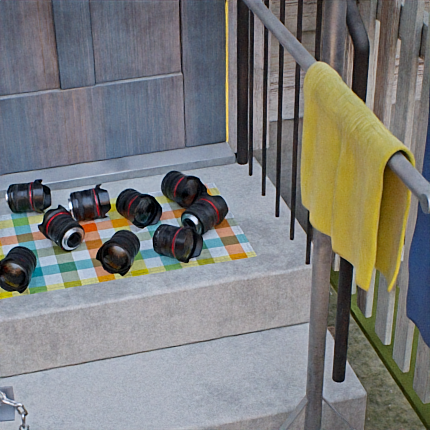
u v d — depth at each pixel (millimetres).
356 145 1364
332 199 1493
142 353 2705
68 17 2844
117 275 2669
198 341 2727
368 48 2106
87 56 2917
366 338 3021
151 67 2996
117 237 2660
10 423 2507
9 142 3002
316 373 2313
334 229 1472
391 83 2601
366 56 2111
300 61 1548
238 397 2554
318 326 2240
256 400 2543
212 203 2786
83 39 2888
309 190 1574
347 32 2787
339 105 1411
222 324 2713
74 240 2771
